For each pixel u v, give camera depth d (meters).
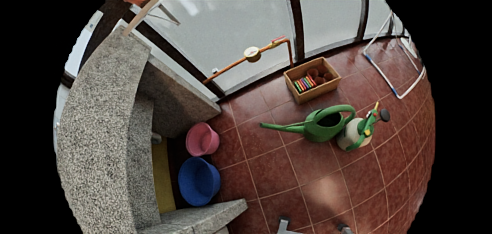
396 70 0.459
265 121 0.808
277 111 0.794
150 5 0.154
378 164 0.461
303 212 0.574
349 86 0.637
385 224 0.302
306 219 0.555
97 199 0.104
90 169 0.115
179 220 0.400
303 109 0.731
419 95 0.301
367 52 0.605
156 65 0.443
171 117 0.805
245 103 0.903
